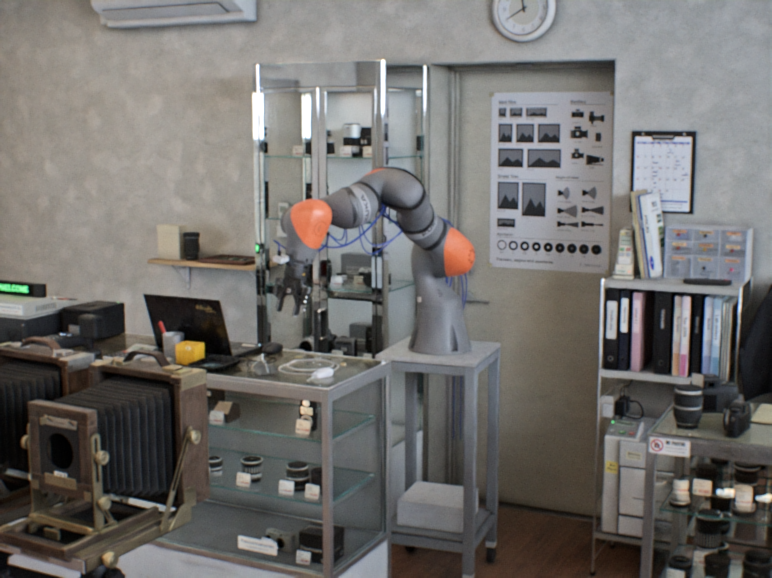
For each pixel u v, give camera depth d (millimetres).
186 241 4987
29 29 5461
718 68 4004
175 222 5211
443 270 3912
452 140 4737
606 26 4168
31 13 5442
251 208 5006
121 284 5412
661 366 3921
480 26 4396
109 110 5300
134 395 1939
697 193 4101
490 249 4784
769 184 3979
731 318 3789
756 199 4007
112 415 1836
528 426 4818
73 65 5364
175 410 1957
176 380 1927
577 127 4536
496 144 4706
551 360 4728
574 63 4445
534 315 4735
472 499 3871
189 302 3668
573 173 4571
